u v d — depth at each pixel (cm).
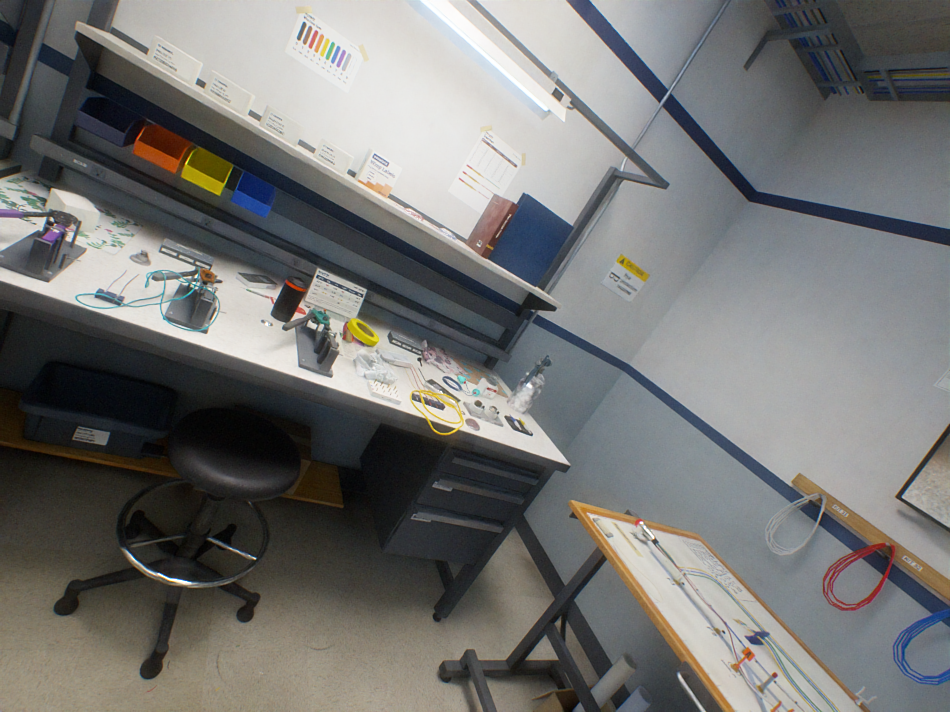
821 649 160.3
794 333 202.7
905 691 141.9
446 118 173.0
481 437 149.7
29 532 139.0
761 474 193.8
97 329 101.2
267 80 149.1
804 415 188.8
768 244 226.1
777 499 186.2
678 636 109.7
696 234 240.7
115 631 129.2
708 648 112.5
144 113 142.3
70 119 133.4
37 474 155.6
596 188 206.5
